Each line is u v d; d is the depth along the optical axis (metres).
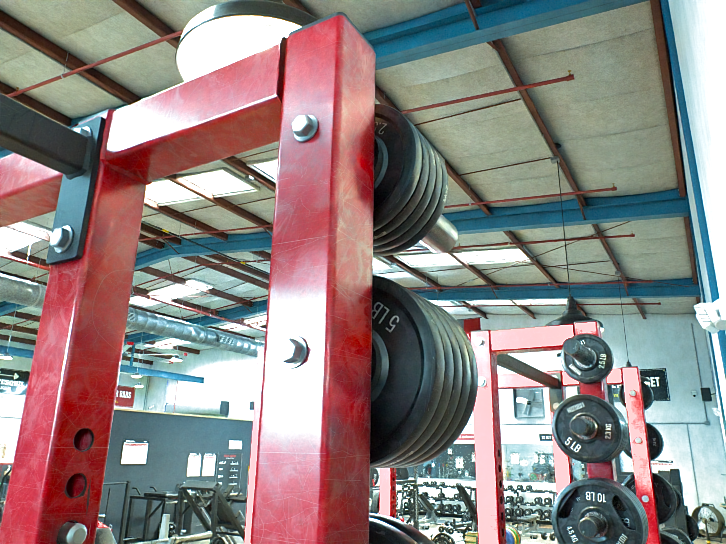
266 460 0.497
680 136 7.129
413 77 6.639
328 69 0.589
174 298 18.659
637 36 5.648
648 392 2.914
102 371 0.717
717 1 1.188
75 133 0.753
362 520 0.501
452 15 5.390
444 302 18.396
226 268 16.572
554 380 2.985
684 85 3.492
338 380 0.499
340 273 0.526
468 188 9.495
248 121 0.661
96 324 0.719
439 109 7.219
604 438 1.673
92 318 0.715
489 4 5.208
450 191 9.752
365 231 0.579
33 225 13.187
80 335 0.698
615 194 9.141
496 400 2.075
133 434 11.957
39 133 0.709
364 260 0.569
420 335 0.553
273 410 0.507
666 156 7.865
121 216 0.773
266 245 12.883
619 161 8.038
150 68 7.005
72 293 0.711
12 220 0.965
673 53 3.824
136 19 6.196
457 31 5.415
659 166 8.133
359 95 0.609
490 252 12.877
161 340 23.555
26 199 0.882
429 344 0.545
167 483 12.517
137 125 0.739
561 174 8.758
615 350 17.051
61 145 0.733
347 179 0.562
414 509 12.585
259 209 11.553
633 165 8.144
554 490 16.861
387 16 5.718
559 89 6.588
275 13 2.068
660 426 15.940
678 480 5.176
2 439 21.035
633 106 6.761
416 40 5.642
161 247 14.622
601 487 1.657
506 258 13.186
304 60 0.611
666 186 8.718
